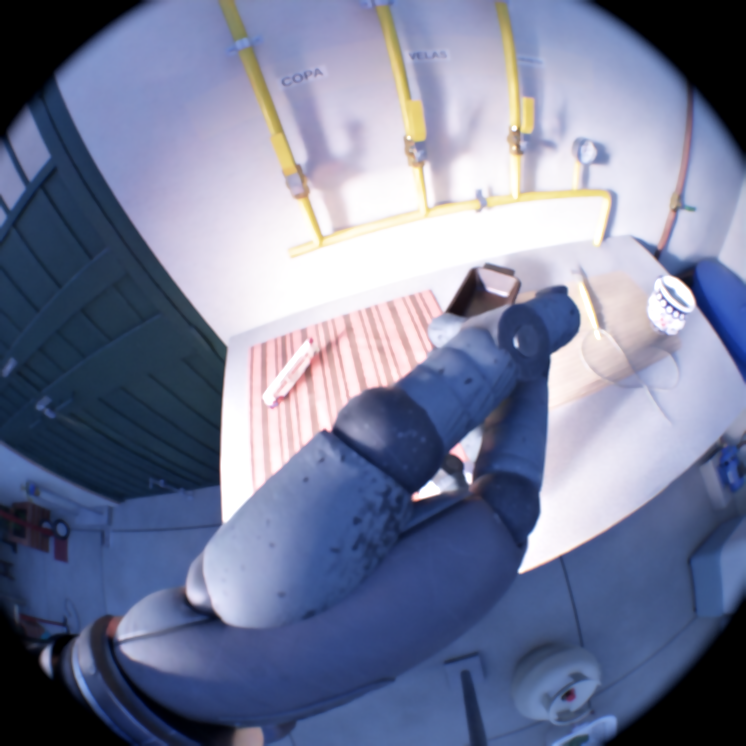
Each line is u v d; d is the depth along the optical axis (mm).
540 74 293
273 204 471
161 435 1064
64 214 338
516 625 933
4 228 245
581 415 420
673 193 467
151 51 164
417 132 352
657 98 239
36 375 606
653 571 812
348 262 611
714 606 363
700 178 401
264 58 253
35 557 1441
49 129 171
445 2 188
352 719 779
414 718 744
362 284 666
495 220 578
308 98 329
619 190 507
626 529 999
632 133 359
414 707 786
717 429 305
